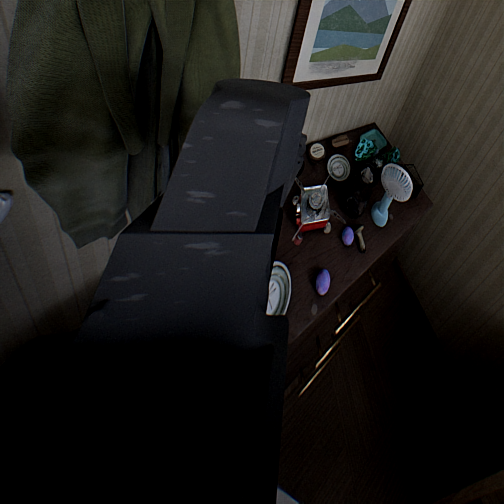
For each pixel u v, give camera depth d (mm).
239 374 59
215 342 59
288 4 491
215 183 68
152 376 54
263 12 465
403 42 854
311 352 626
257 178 71
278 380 56
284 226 522
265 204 81
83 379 51
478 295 735
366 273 584
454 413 727
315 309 413
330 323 597
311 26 543
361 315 873
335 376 725
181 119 313
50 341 54
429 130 967
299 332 383
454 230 827
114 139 268
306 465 585
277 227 115
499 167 717
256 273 65
